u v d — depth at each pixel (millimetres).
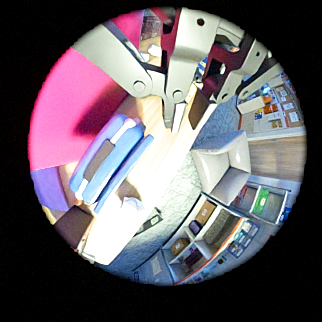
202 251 574
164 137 222
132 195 185
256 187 870
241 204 929
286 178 488
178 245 948
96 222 139
